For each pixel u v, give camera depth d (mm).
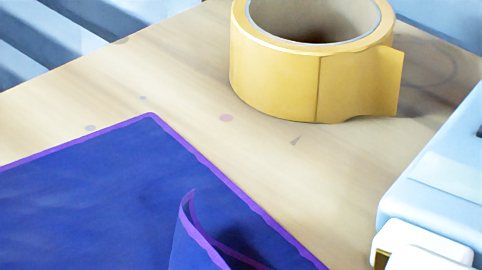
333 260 498
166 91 617
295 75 574
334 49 568
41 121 588
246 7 605
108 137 575
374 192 541
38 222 515
